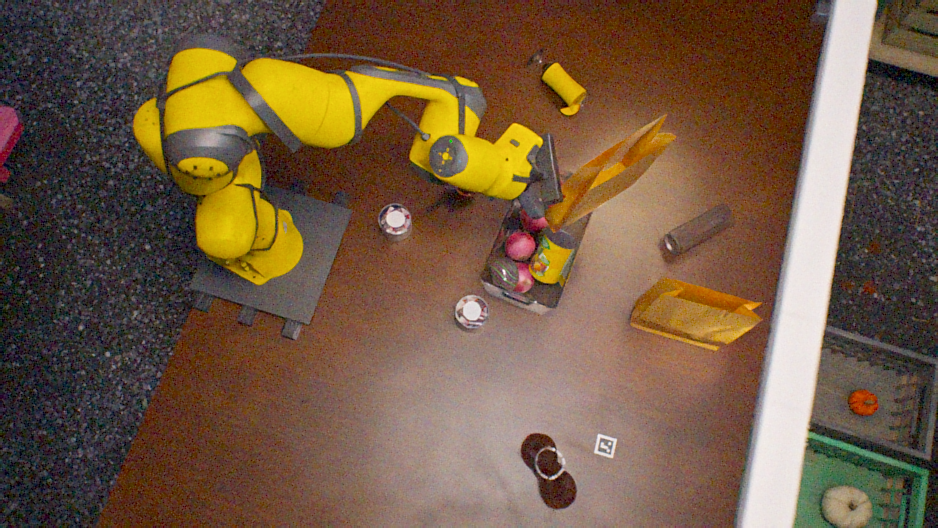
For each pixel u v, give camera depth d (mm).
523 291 1648
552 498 1510
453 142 1128
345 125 1066
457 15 1915
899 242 2501
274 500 1540
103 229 2481
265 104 990
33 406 2298
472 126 1214
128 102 2631
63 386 2316
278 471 1558
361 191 1759
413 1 1927
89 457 2247
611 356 1643
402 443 1579
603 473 1565
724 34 1907
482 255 1713
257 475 1555
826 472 1766
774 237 1735
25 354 2348
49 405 2300
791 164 1795
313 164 1779
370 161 1784
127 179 2539
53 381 2323
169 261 2449
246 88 985
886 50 2398
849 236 2506
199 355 1633
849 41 673
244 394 1607
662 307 1476
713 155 1800
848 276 2462
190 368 1624
